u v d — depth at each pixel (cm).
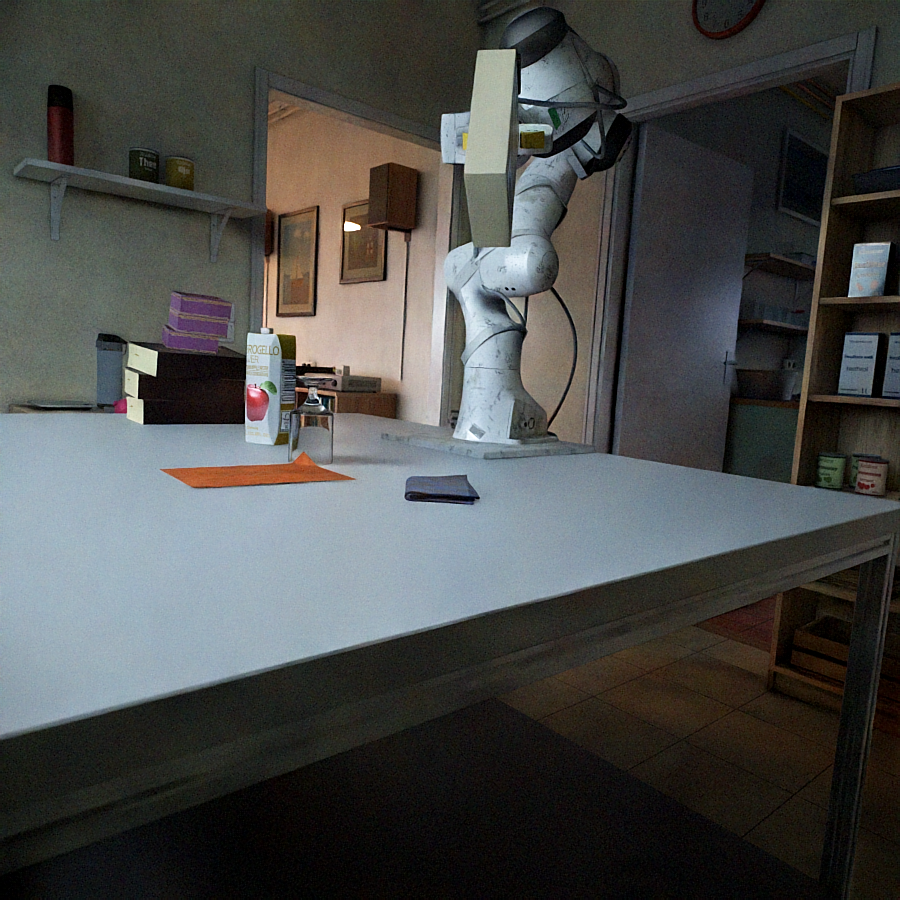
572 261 316.6
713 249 341.1
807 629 222.8
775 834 152.8
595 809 120.6
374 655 39.8
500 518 73.8
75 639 37.6
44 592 44.3
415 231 401.0
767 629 279.4
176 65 261.8
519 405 135.7
